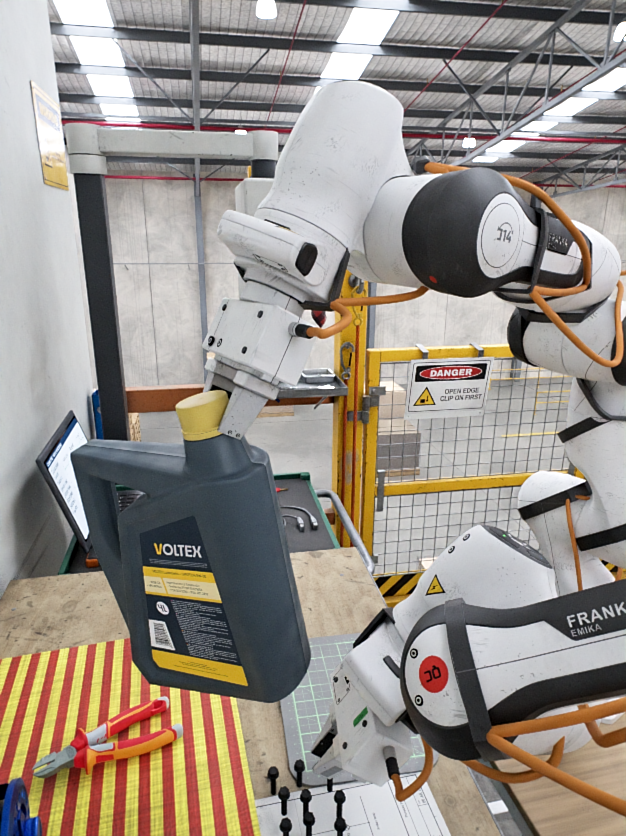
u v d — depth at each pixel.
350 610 0.945
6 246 1.143
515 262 0.489
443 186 0.450
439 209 0.446
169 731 0.693
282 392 1.770
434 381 2.014
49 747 0.694
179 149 1.338
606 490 0.871
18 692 0.775
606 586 0.366
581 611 0.366
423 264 0.469
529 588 0.485
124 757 0.671
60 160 1.642
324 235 0.463
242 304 0.495
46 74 1.554
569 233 0.556
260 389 0.463
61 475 1.124
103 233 1.358
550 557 0.972
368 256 0.524
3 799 0.551
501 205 0.449
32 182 1.355
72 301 1.707
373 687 0.488
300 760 0.640
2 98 1.174
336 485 2.093
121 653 0.845
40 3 1.538
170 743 0.699
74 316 1.723
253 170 1.390
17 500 1.125
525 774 0.436
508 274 0.492
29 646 0.862
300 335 0.438
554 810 0.833
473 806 0.628
